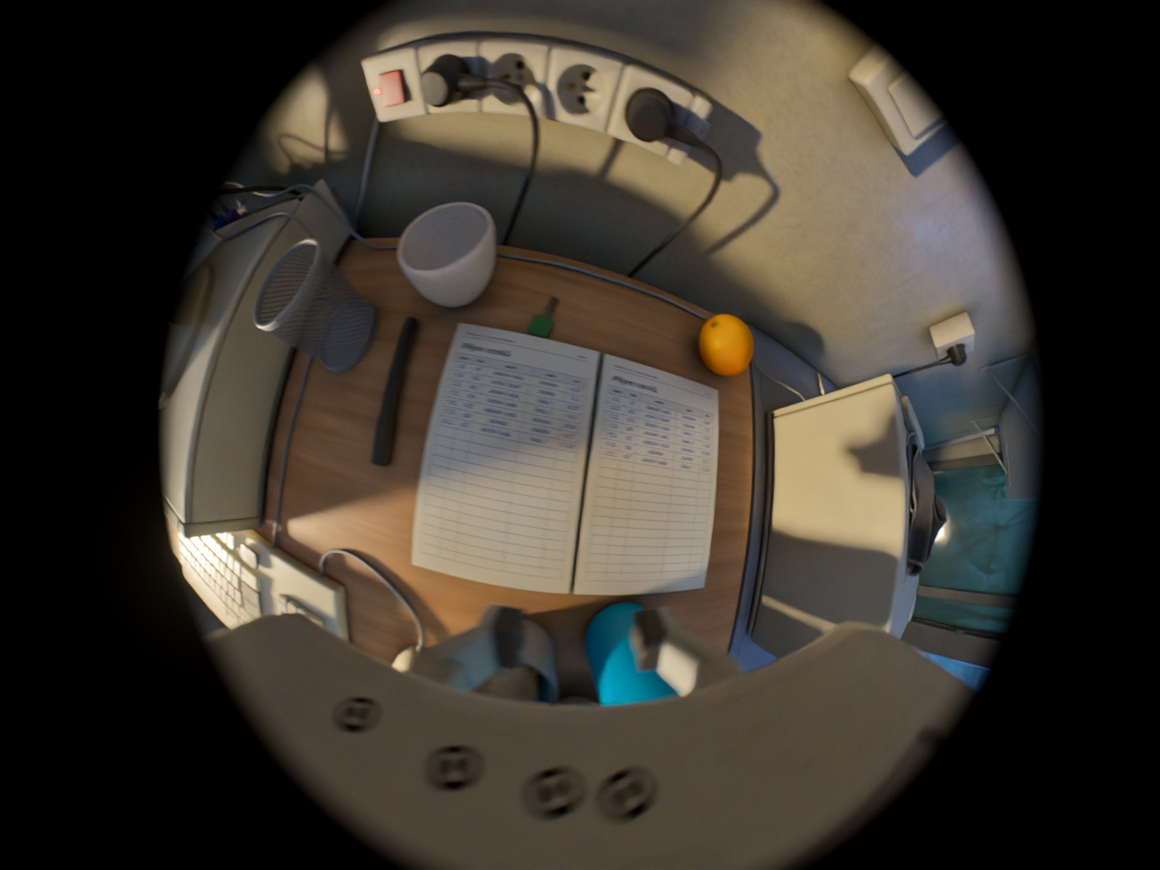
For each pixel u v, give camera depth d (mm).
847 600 143
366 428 157
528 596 177
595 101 99
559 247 285
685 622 211
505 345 197
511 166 171
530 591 179
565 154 161
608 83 80
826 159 93
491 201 211
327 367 140
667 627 69
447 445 172
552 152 159
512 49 53
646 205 211
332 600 106
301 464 125
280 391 116
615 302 246
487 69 62
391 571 145
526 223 247
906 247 107
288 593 85
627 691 99
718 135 120
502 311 210
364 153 102
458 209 148
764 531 287
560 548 184
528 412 194
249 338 66
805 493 234
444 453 170
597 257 298
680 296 345
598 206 220
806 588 197
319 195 85
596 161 168
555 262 230
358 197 150
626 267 309
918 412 383
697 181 170
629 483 209
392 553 148
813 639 162
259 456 92
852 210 120
